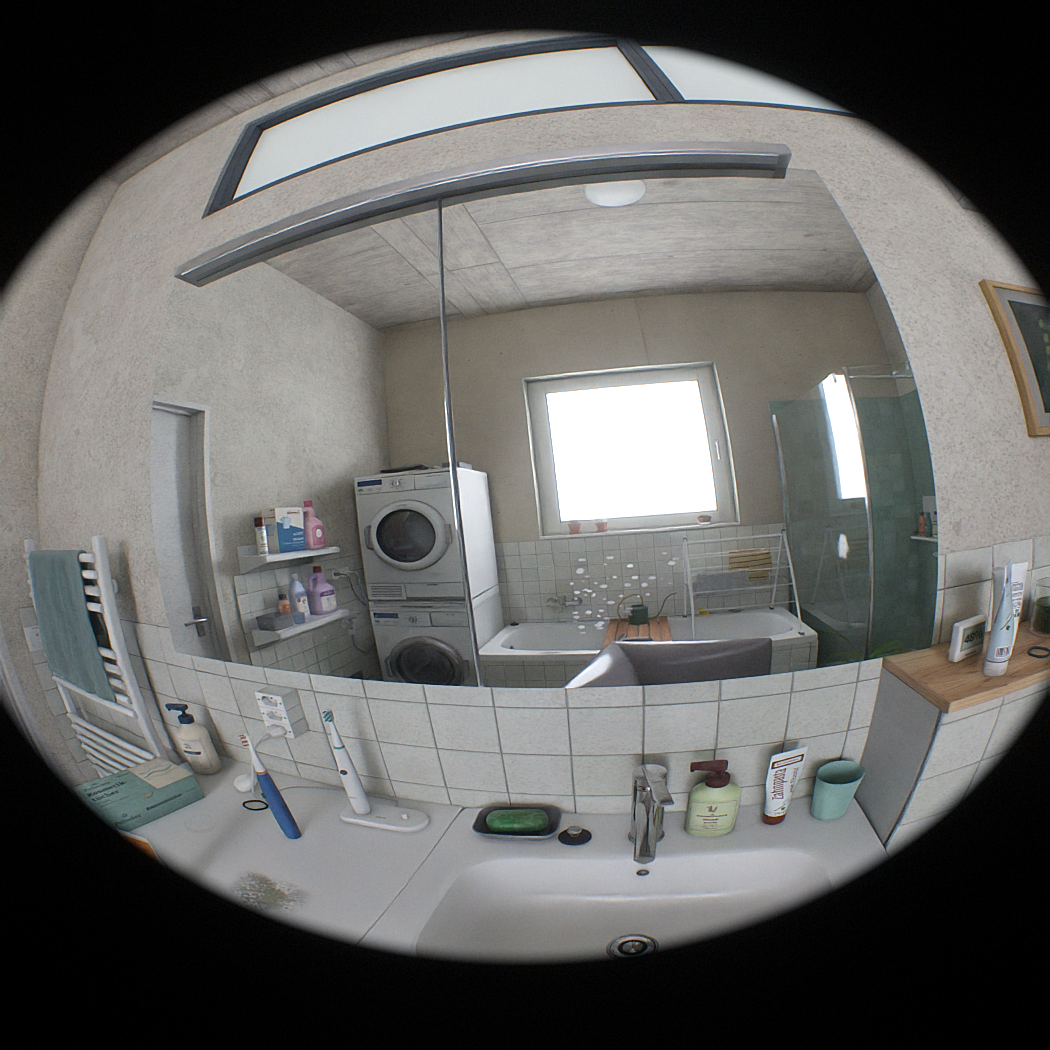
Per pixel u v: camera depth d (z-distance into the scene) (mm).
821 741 537
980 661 398
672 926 361
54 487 934
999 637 349
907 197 506
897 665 479
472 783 648
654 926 368
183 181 887
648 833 430
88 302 944
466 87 746
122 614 847
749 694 567
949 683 376
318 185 754
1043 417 452
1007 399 486
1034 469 473
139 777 519
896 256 525
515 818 563
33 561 805
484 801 644
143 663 820
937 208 491
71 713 826
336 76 793
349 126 811
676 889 434
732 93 611
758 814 515
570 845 515
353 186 733
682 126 596
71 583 746
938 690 370
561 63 695
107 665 735
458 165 686
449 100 753
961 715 333
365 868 447
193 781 575
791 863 390
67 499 911
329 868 435
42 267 840
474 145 681
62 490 920
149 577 817
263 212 784
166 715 808
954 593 501
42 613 802
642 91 656
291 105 827
